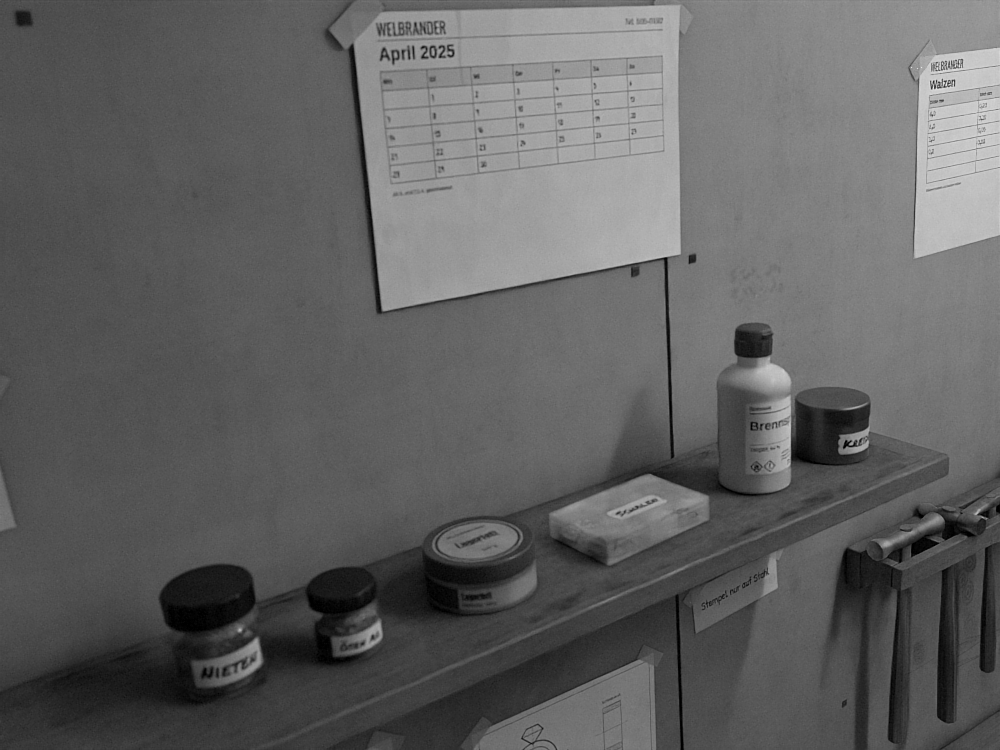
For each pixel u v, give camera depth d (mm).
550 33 761
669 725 1007
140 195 626
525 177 775
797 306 983
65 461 634
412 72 706
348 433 740
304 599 721
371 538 770
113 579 666
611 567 730
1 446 612
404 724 824
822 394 903
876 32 964
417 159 721
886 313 1062
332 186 694
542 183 785
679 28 826
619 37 796
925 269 1084
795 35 906
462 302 771
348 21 671
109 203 617
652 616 961
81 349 625
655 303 880
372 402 746
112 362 637
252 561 719
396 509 777
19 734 591
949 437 1176
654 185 847
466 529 725
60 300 613
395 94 702
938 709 1199
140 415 654
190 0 618
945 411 1160
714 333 927
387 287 730
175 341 656
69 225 607
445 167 735
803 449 893
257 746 562
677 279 888
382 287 727
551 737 918
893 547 1072
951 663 1171
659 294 880
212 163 646
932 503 1185
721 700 1044
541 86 766
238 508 705
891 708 1152
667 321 896
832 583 1109
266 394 699
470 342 782
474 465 809
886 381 1087
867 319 1047
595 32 782
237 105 647
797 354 997
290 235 684
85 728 591
